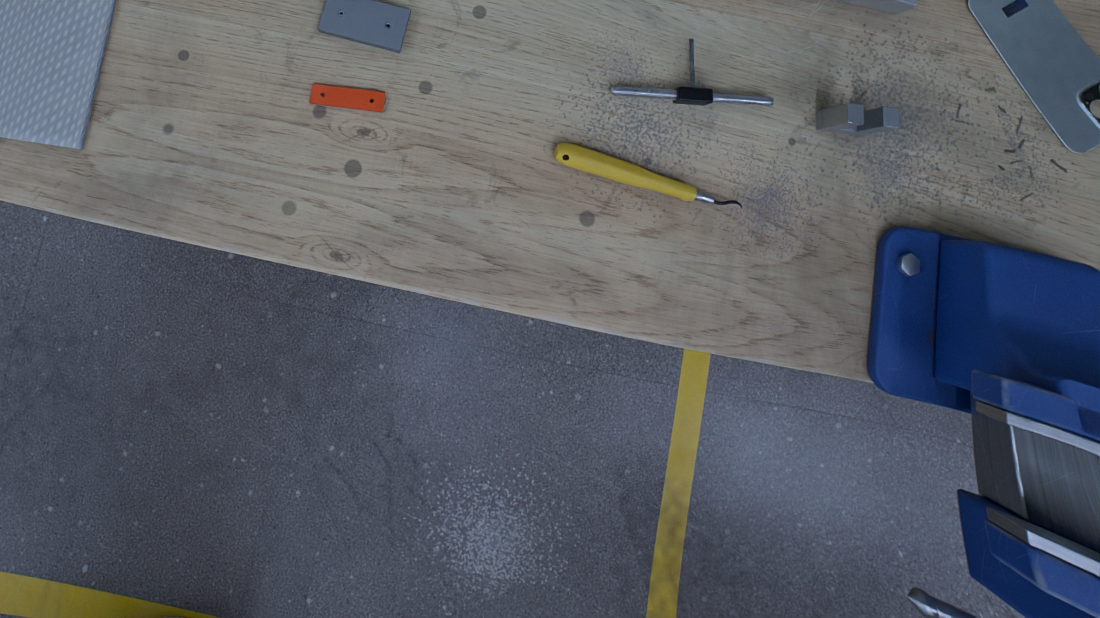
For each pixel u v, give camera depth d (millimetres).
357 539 1388
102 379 1438
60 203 646
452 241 649
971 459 1453
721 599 1382
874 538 1415
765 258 654
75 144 654
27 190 648
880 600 1395
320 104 669
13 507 1380
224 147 661
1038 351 556
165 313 1470
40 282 1474
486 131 672
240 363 1453
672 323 640
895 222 664
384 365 1461
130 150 658
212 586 1361
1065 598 494
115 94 669
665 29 698
